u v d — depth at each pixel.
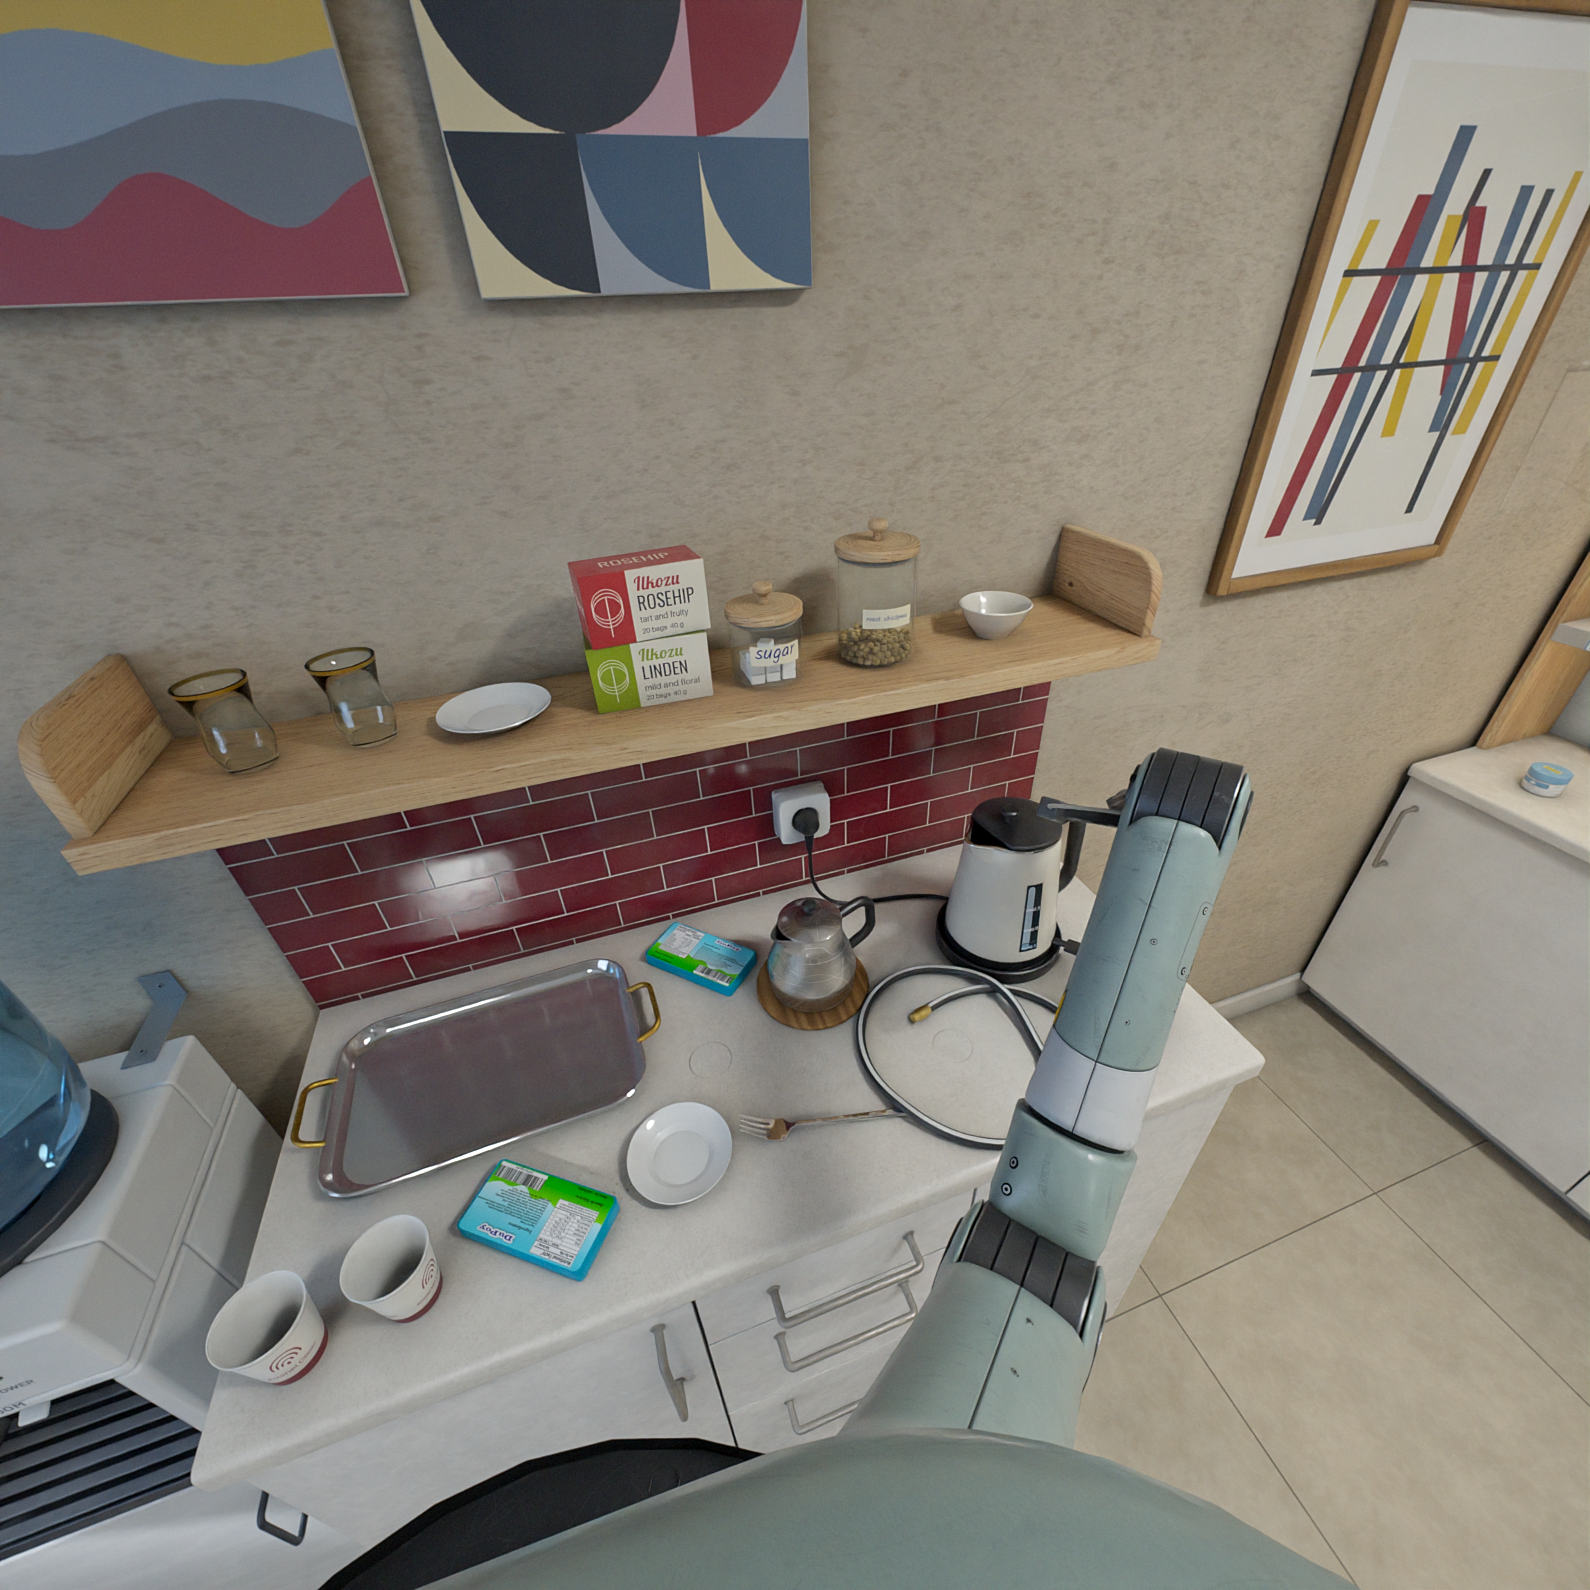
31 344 0.573
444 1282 0.700
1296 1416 1.280
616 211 0.631
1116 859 0.513
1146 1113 0.835
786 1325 0.757
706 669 0.774
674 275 0.669
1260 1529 1.164
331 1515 0.730
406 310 0.637
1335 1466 1.223
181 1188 0.787
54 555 0.647
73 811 0.595
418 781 0.665
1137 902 0.490
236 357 0.616
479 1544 0.108
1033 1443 0.062
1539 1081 1.494
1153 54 0.720
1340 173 0.827
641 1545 0.054
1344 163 0.821
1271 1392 1.309
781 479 0.822
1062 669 0.850
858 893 1.149
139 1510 0.805
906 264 0.747
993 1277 0.409
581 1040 0.928
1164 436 0.956
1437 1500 1.184
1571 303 1.063
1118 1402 1.306
